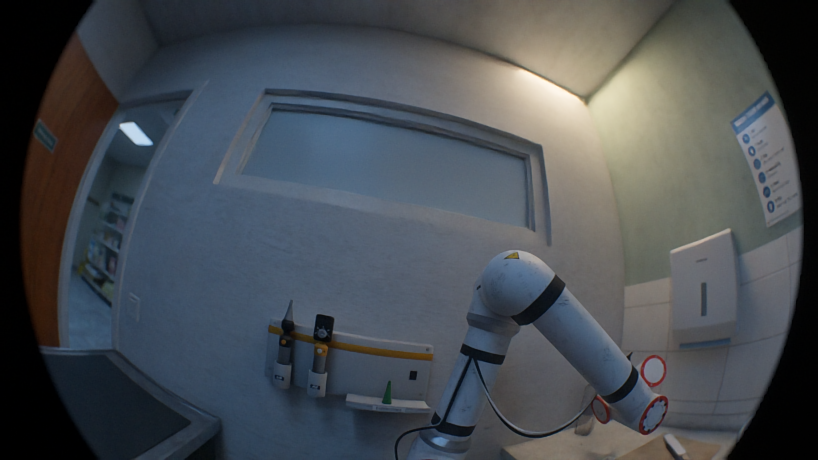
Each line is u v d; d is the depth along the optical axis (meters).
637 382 0.224
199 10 0.676
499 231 0.817
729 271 0.260
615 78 0.909
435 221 0.785
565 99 1.142
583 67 0.997
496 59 1.117
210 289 0.562
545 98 1.088
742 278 0.226
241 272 0.600
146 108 0.755
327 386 0.518
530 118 0.996
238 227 0.634
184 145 0.664
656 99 0.648
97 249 1.801
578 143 1.028
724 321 0.235
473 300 0.471
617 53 0.797
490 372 0.395
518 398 0.625
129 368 0.337
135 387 0.279
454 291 0.699
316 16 0.954
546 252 0.795
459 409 0.374
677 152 0.576
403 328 0.643
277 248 0.642
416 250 0.715
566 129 1.040
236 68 0.814
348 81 0.870
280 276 0.622
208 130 0.702
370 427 0.535
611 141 1.007
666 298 0.579
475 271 0.728
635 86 0.771
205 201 0.631
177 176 0.627
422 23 1.000
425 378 0.568
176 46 0.822
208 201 0.633
